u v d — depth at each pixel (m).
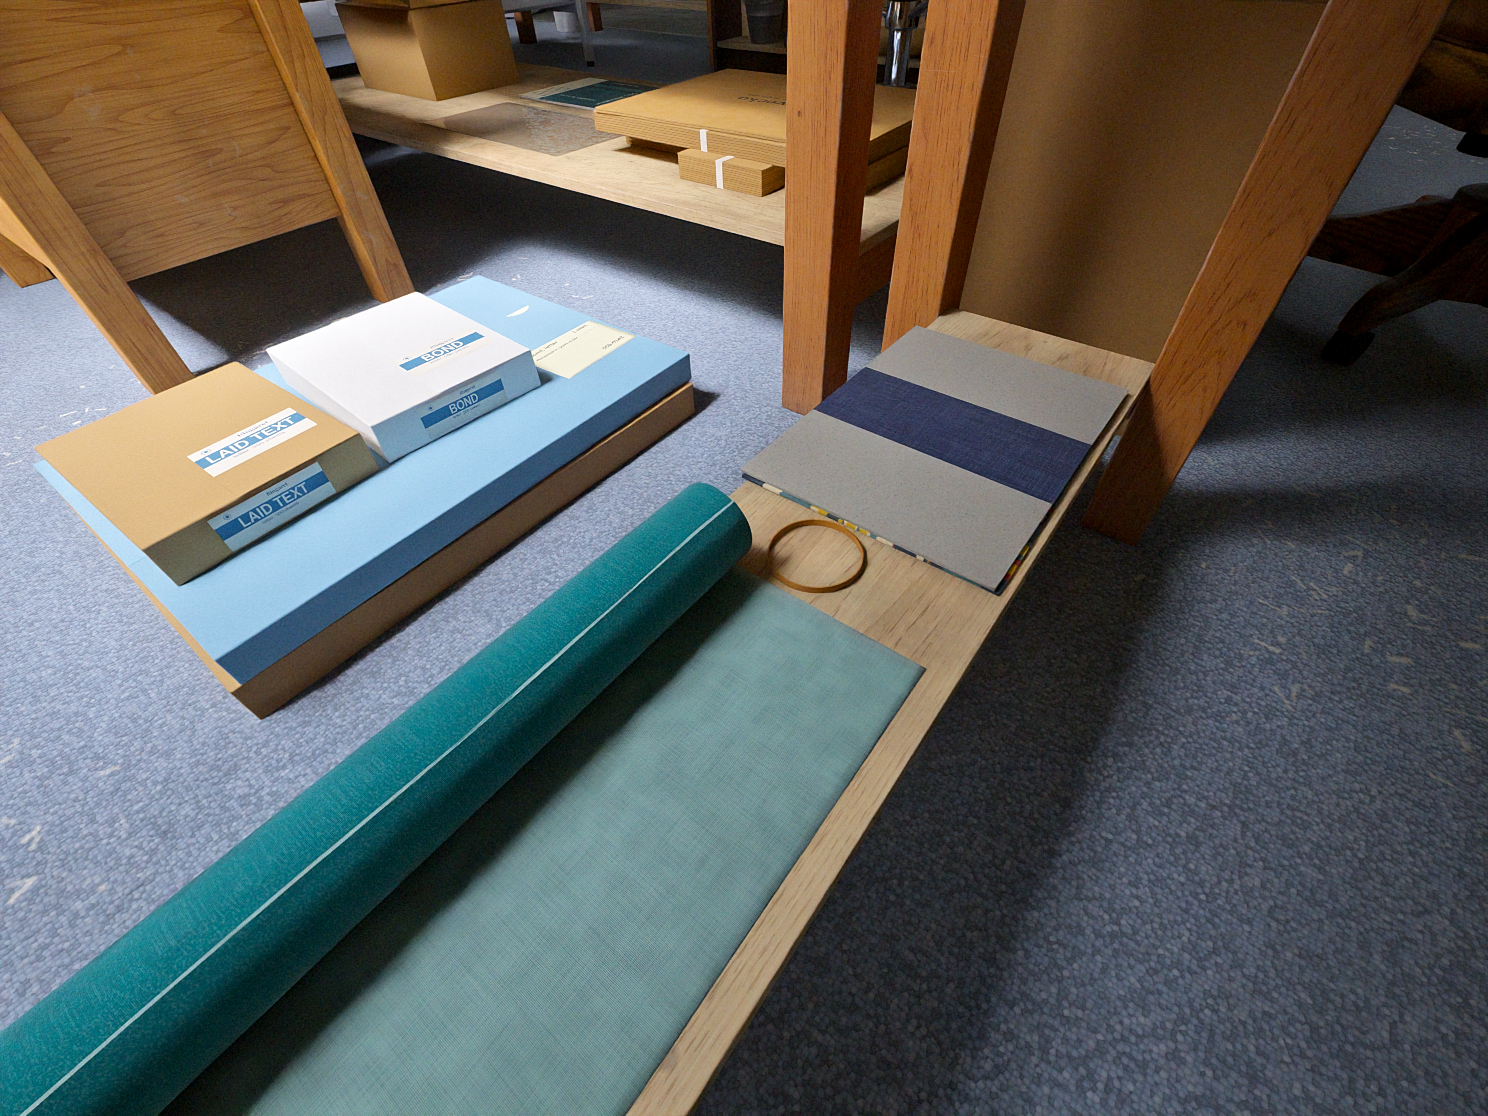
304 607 0.601
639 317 1.179
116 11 0.832
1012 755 0.573
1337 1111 0.404
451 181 1.771
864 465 0.535
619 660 0.370
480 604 0.710
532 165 1.111
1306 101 0.460
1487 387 0.959
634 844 0.332
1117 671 0.631
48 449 0.689
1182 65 0.642
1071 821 0.532
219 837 0.539
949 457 0.540
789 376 0.918
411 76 1.479
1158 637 0.658
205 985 0.247
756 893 0.315
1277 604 0.684
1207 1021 0.437
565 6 2.789
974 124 0.595
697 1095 0.263
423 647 0.671
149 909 0.501
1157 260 0.750
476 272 1.338
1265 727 0.586
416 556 0.678
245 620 0.585
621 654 0.369
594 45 3.297
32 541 0.798
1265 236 0.516
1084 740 0.582
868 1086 0.418
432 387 0.757
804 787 0.351
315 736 0.602
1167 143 0.683
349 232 1.153
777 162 0.953
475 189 1.718
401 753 0.302
